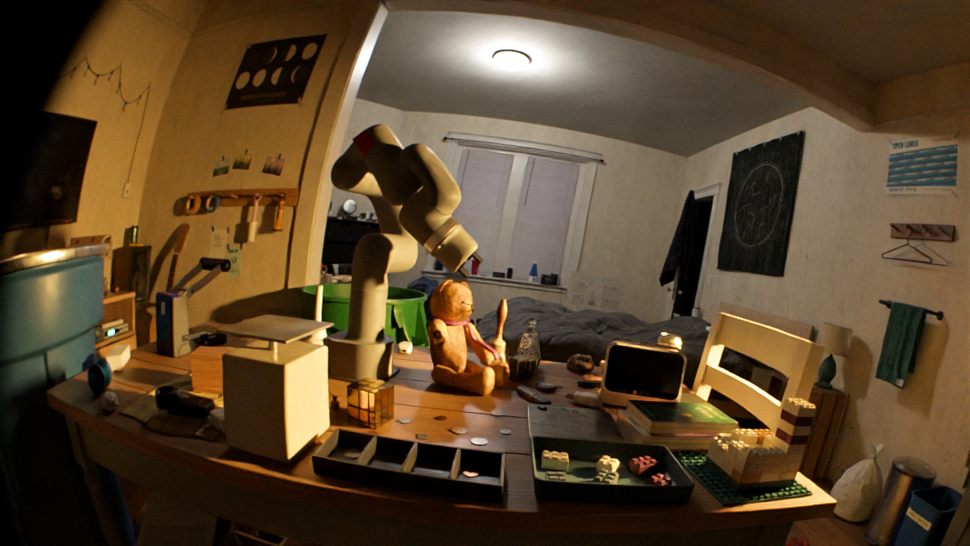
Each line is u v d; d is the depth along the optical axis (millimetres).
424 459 505
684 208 4541
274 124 1355
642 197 5415
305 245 1583
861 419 2390
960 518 1195
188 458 307
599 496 503
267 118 1326
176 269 1299
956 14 1134
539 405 754
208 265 635
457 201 680
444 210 671
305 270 1612
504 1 1552
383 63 2766
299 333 399
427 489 436
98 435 245
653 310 5830
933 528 1402
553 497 489
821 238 2881
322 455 417
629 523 498
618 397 900
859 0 1406
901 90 2022
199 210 1290
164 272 1260
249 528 989
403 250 765
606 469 557
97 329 684
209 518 499
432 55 2740
